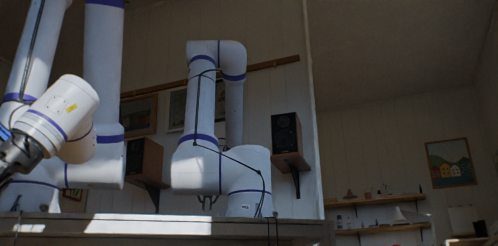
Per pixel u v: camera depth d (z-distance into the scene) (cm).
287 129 212.0
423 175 435.6
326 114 499.3
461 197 415.5
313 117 241.6
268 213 135.6
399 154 452.0
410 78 433.6
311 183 226.1
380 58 396.9
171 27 305.7
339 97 470.8
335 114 495.1
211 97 163.0
